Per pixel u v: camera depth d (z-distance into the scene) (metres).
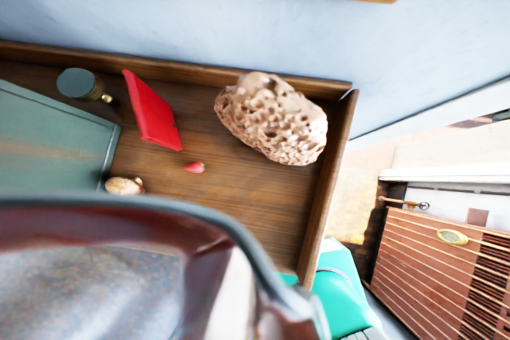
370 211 1.123
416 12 0.100
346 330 0.240
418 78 0.153
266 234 0.203
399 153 1.081
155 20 0.132
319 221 0.169
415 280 0.740
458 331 0.568
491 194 0.641
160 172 0.209
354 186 1.130
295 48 0.139
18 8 0.140
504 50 0.115
